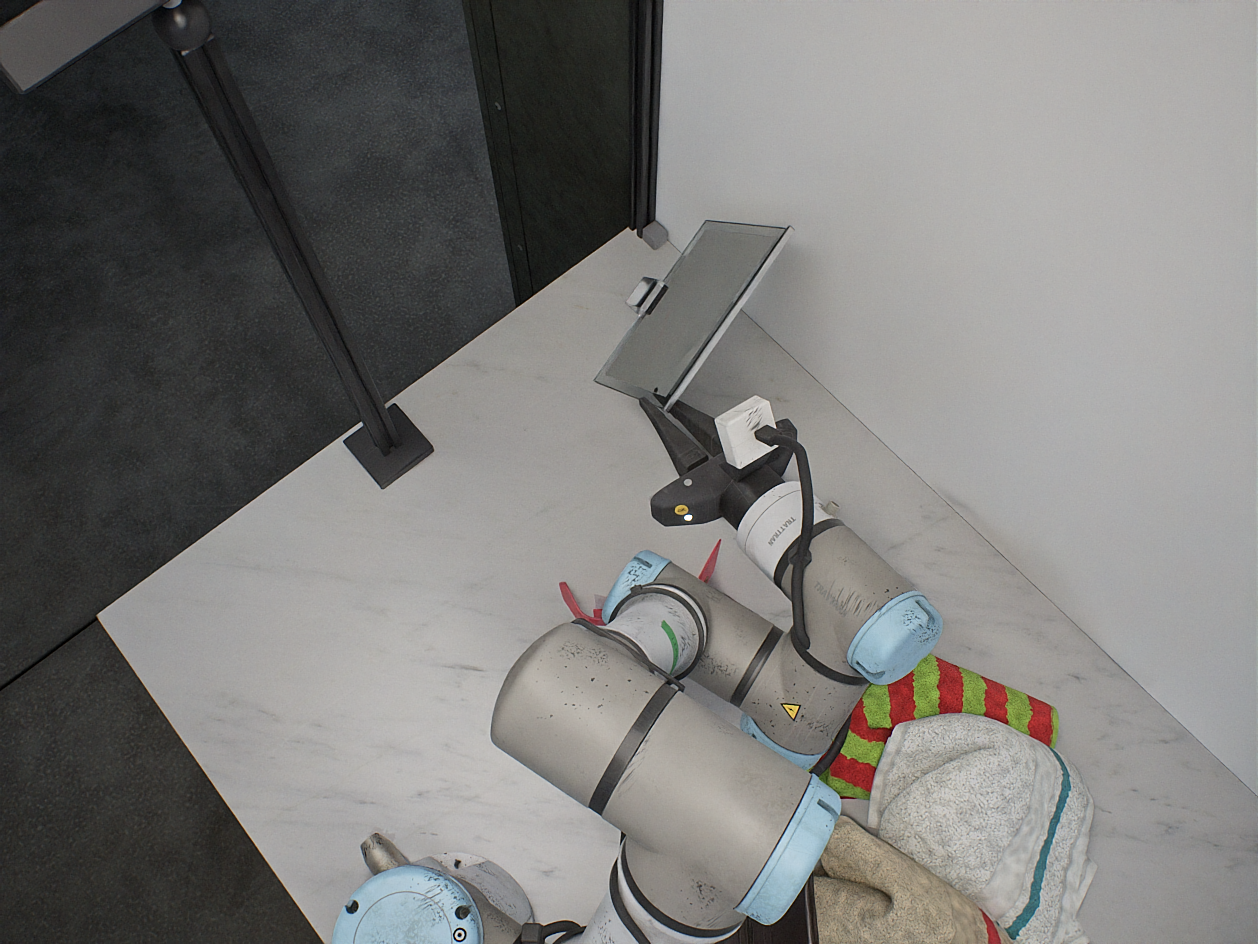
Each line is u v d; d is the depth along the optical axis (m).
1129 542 0.797
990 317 0.759
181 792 1.703
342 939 0.648
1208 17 0.492
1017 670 0.919
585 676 0.540
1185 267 0.594
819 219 0.851
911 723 0.833
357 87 2.266
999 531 0.937
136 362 2.007
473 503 0.980
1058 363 0.732
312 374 1.997
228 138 0.592
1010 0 0.574
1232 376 0.617
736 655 0.730
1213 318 0.601
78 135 2.218
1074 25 0.552
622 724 0.528
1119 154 0.581
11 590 1.834
